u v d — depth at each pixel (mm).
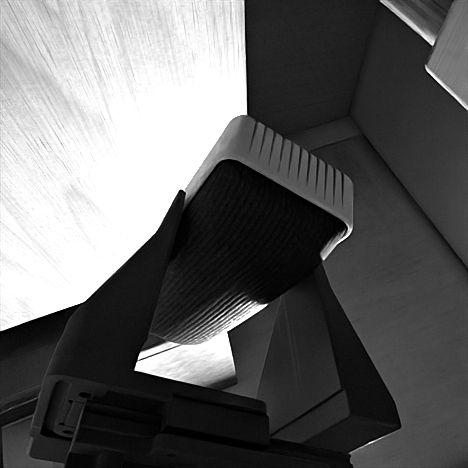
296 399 146
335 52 1226
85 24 203
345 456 118
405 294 1124
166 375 579
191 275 157
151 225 366
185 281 161
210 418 102
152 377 101
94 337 102
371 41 1215
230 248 140
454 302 1103
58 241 338
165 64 237
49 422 120
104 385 96
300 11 1069
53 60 212
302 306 160
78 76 225
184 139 292
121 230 356
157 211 352
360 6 1122
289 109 1359
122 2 201
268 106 1313
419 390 991
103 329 104
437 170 1122
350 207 148
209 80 258
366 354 139
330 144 1435
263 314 1122
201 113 278
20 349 469
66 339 100
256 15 1034
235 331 1101
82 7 196
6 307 393
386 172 1357
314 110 1407
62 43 207
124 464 99
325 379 134
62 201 301
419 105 1105
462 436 932
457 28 297
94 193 306
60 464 467
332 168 156
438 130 1066
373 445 935
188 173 325
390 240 1218
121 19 207
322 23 1124
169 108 265
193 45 234
